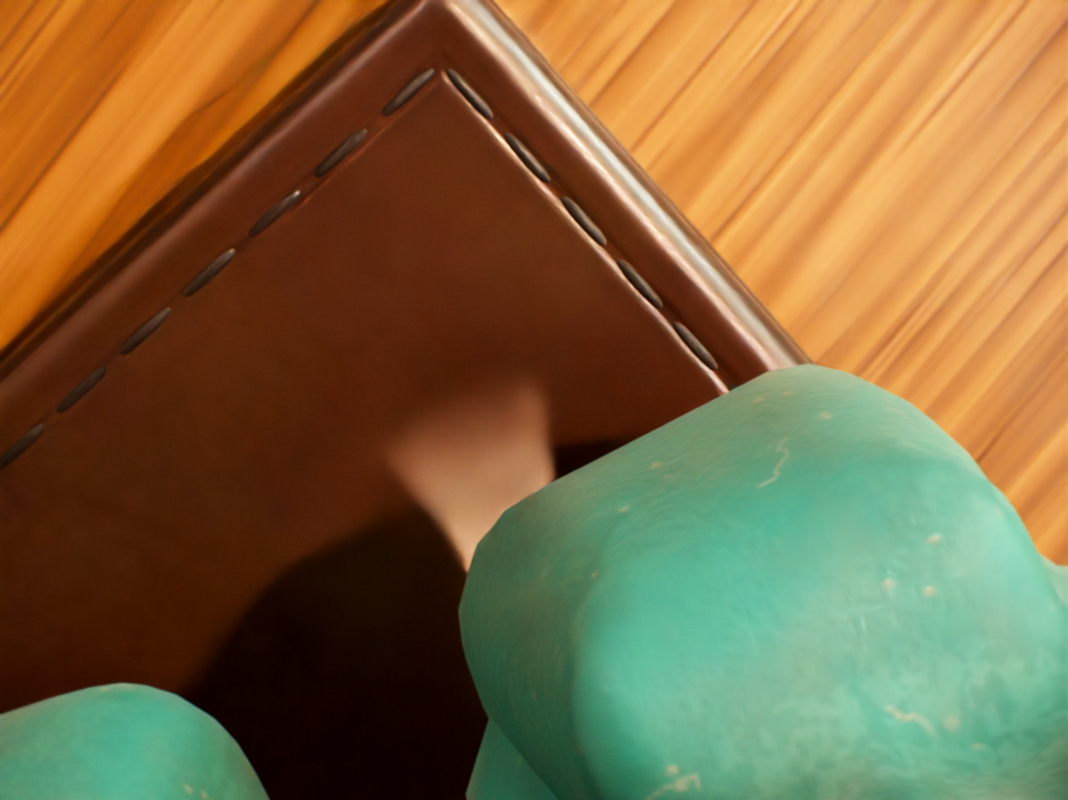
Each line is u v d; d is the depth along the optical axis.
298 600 0.092
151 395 0.090
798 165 0.094
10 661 0.092
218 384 0.090
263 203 0.088
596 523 0.072
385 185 0.088
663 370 0.090
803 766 0.067
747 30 0.093
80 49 0.093
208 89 0.093
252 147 0.088
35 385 0.090
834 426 0.071
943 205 0.095
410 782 0.093
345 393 0.090
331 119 0.088
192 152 0.094
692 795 0.067
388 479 0.091
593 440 0.091
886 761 0.066
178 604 0.092
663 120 0.094
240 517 0.091
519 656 0.071
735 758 0.067
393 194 0.088
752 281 0.095
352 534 0.091
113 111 0.094
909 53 0.093
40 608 0.092
